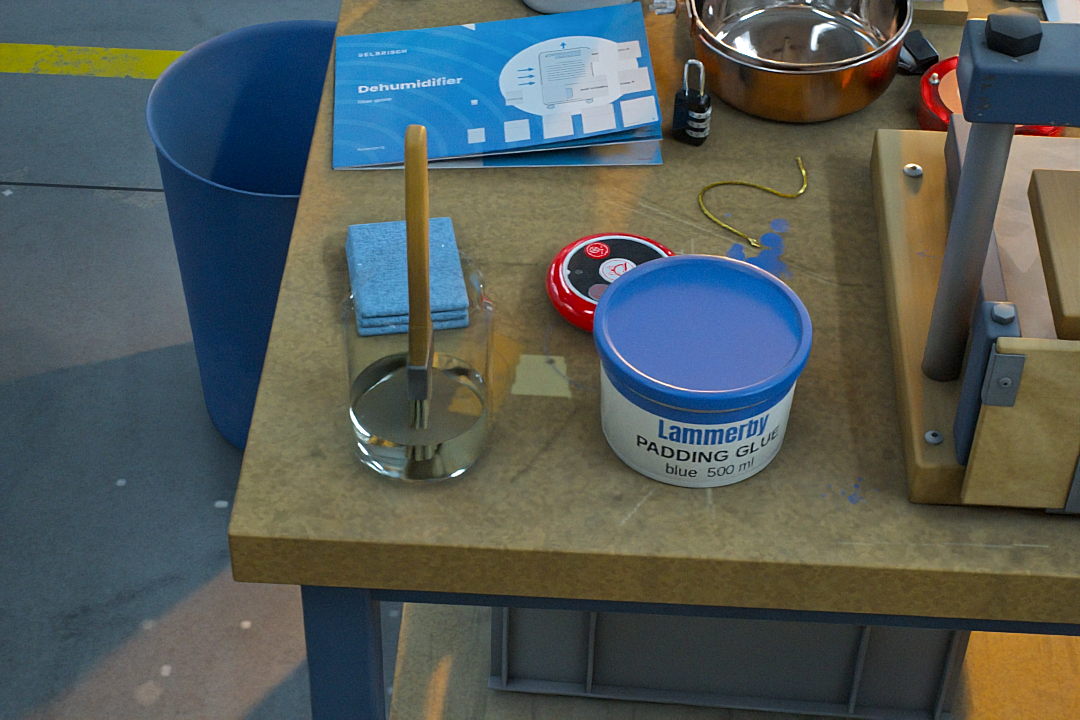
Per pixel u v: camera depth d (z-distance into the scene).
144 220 2.602
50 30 2.909
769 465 1.120
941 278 1.086
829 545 1.078
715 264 1.130
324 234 1.257
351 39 1.407
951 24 1.443
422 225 1.024
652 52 1.410
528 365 1.175
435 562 1.082
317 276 1.228
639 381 1.058
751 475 1.112
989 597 1.081
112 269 2.530
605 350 1.074
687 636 1.725
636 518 1.089
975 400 1.045
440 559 1.080
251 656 2.091
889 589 1.080
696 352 1.077
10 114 2.761
